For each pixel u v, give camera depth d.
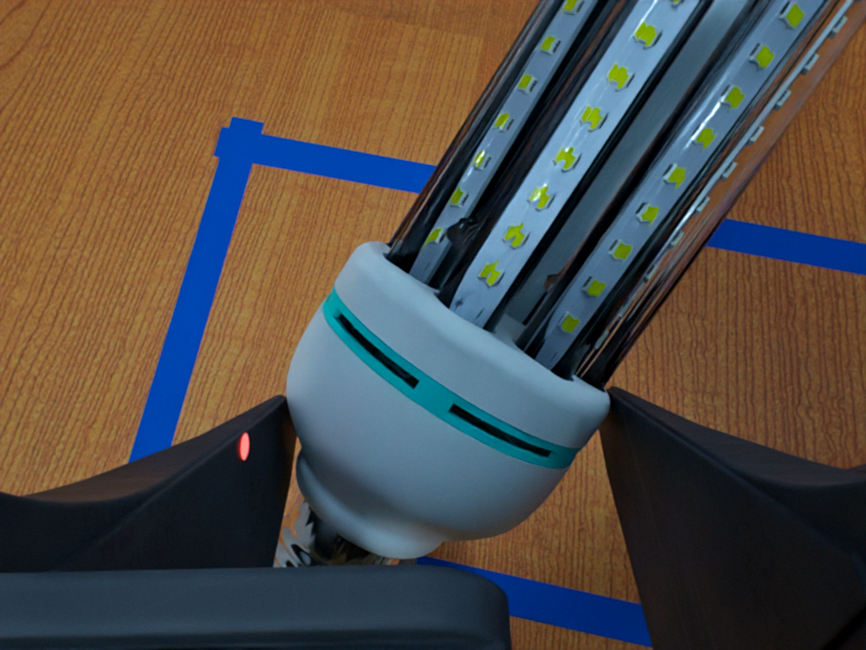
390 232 0.492
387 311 0.126
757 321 0.484
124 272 0.481
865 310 0.488
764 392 0.473
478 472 0.127
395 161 0.504
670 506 0.115
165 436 0.457
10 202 0.491
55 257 0.483
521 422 0.125
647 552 0.129
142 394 0.463
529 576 0.443
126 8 0.527
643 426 0.126
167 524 0.092
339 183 0.500
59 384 0.463
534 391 0.124
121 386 0.464
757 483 0.086
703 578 0.103
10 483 0.448
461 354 0.121
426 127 0.511
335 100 0.514
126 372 0.466
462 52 0.526
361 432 0.127
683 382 0.473
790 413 0.470
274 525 0.142
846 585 0.068
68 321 0.473
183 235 0.488
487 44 0.528
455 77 0.521
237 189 0.497
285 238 0.490
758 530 0.085
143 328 0.473
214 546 0.109
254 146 0.504
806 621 0.075
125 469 0.100
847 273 0.494
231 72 0.517
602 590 0.442
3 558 0.061
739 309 0.486
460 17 0.532
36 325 0.472
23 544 0.064
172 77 0.515
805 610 0.075
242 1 0.531
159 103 0.510
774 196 0.505
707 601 0.102
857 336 0.483
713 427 0.467
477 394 0.122
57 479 0.450
